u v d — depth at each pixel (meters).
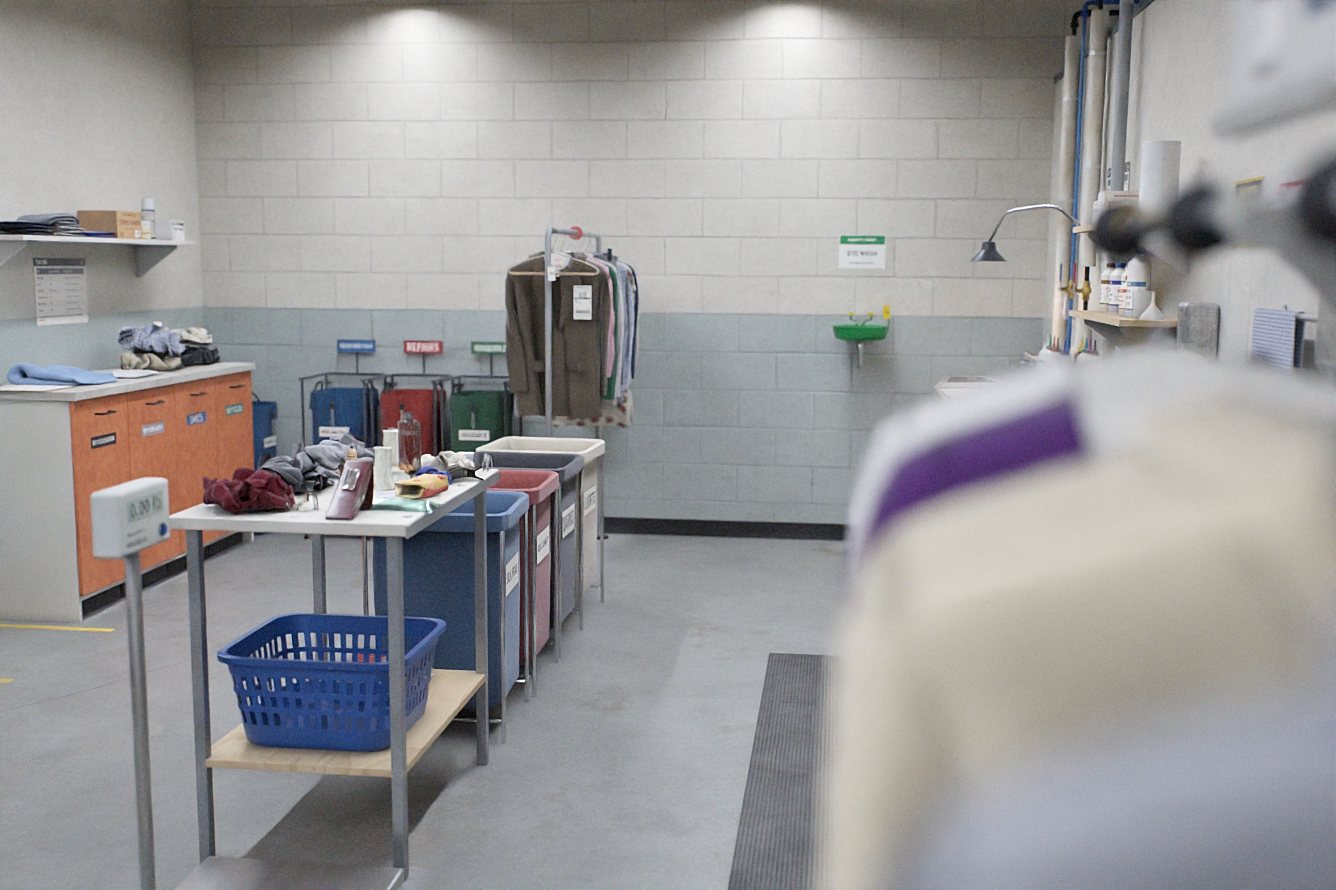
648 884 3.262
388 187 7.396
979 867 0.309
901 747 0.545
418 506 3.261
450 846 3.465
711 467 7.391
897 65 6.988
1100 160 5.542
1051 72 6.902
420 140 7.339
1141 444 0.856
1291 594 0.515
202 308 7.615
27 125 5.934
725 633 5.491
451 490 3.577
